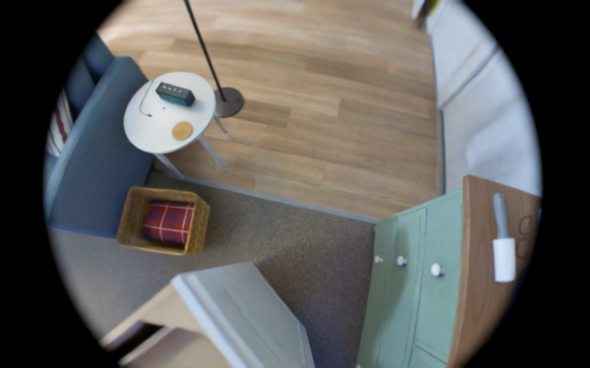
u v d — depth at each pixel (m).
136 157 1.170
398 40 1.812
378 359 0.803
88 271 1.186
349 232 1.303
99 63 0.874
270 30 1.803
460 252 0.539
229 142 1.466
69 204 0.799
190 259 1.237
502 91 0.975
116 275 1.191
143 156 1.226
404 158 1.457
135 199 1.136
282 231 1.297
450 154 1.398
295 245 1.274
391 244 0.976
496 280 0.446
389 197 1.373
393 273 0.889
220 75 1.639
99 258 1.215
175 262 1.229
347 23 1.857
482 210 0.515
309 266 1.241
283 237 1.286
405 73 1.690
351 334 1.134
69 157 0.774
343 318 1.159
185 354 0.487
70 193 0.797
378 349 0.823
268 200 1.352
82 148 0.821
